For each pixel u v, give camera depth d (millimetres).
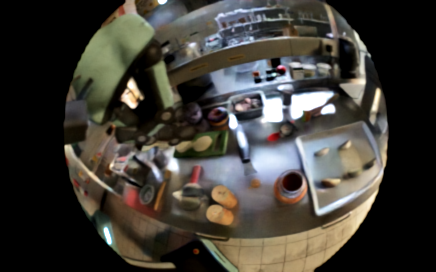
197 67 590
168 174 470
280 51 482
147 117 113
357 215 406
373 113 360
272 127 498
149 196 418
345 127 335
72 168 788
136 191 464
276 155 403
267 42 463
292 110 528
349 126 328
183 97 993
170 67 763
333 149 323
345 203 176
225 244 806
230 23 2238
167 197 407
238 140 345
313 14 1616
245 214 299
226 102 756
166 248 820
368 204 357
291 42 436
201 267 496
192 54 752
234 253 717
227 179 401
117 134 100
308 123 445
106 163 1904
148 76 80
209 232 282
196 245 659
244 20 2139
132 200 428
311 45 414
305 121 435
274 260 557
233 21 2193
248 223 276
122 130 104
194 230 294
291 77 684
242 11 1946
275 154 408
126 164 405
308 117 420
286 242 656
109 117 82
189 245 663
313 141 381
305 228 205
